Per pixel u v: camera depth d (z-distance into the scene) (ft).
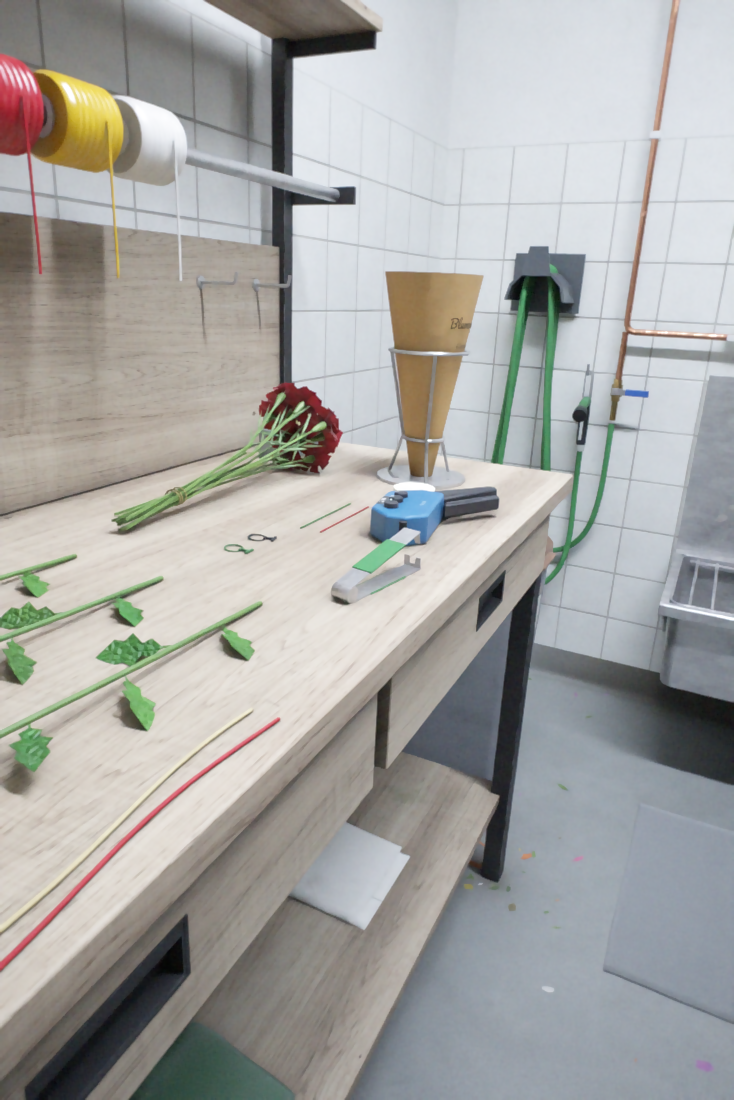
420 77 6.169
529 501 3.669
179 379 3.938
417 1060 3.926
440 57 6.442
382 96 5.654
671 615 5.657
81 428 3.398
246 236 4.478
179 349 3.895
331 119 5.079
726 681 5.720
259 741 1.638
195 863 1.364
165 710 1.742
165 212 3.839
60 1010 1.101
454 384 3.808
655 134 6.009
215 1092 2.994
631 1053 4.009
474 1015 4.184
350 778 2.163
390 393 6.796
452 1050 3.985
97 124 2.590
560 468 7.321
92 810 1.403
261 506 3.398
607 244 6.559
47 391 3.191
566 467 7.291
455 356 3.699
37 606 2.266
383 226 6.063
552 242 6.761
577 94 6.333
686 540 6.915
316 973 3.584
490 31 6.499
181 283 3.816
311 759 1.740
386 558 2.489
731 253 6.154
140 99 3.555
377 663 2.014
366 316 6.085
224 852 1.581
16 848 1.302
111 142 2.675
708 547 6.844
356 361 6.072
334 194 4.284
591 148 6.402
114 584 2.454
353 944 3.752
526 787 6.155
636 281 6.407
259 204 4.535
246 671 1.934
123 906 1.195
